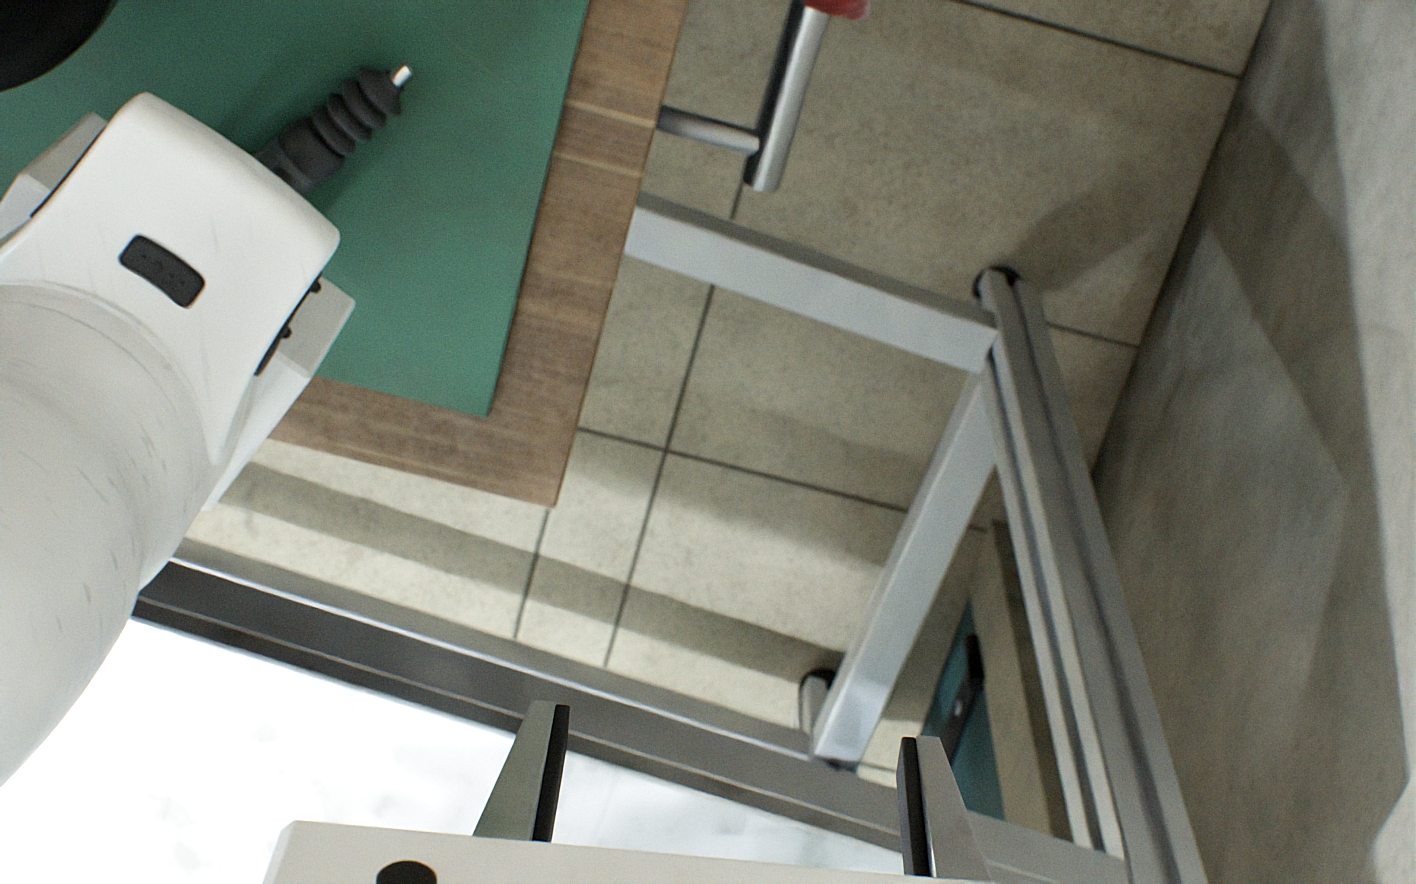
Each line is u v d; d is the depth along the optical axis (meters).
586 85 0.717
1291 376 1.307
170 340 0.553
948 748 1.662
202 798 0.889
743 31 1.560
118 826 0.896
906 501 1.721
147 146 0.542
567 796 0.885
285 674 0.863
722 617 1.770
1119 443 1.646
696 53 1.567
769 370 1.674
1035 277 1.637
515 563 1.752
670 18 0.707
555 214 0.737
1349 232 1.270
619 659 1.789
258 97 0.717
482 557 1.750
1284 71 1.470
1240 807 1.214
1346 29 1.365
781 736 1.675
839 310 1.503
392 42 0.708
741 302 1.650
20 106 0.720
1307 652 1.174
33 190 0.600
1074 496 1.293
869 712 1.644
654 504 1.726
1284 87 1.461
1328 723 1.122
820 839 0.892
